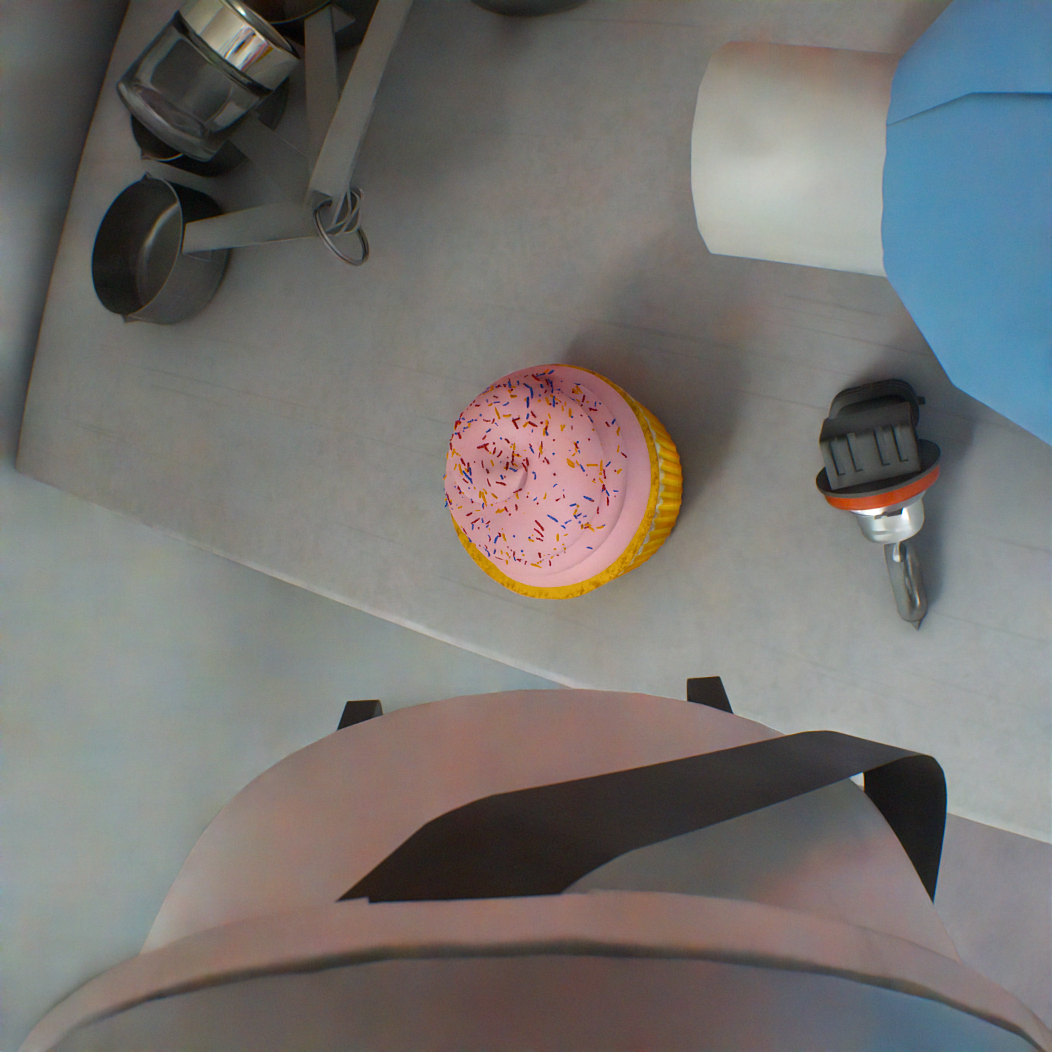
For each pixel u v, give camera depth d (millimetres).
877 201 176
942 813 94
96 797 536
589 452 243
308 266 346
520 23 308
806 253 195
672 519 282
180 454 375
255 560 356
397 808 75
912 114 162
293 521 348
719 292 280
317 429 343
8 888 485
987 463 247
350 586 337
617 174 293
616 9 293
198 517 370
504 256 311
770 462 273
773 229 191
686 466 284
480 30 315
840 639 264
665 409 287
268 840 76
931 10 249
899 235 173
